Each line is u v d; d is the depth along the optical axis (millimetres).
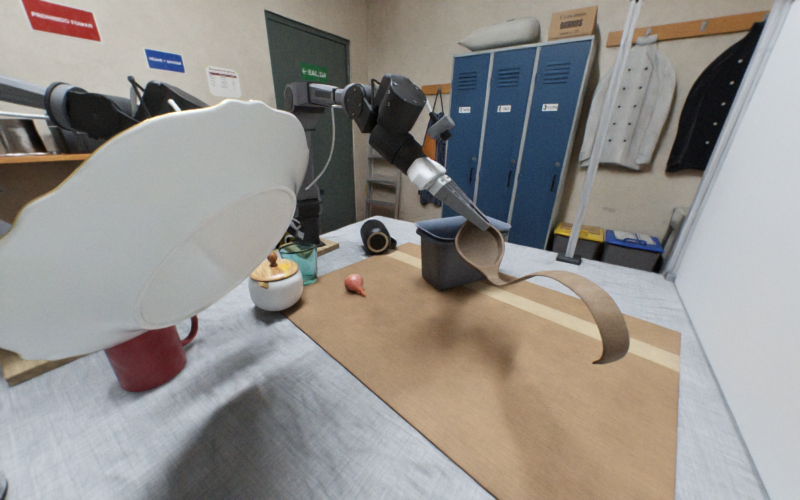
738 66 1594
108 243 162
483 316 580
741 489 305
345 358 469
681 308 622
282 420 372
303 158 300
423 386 419
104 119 365
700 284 584
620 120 1934
